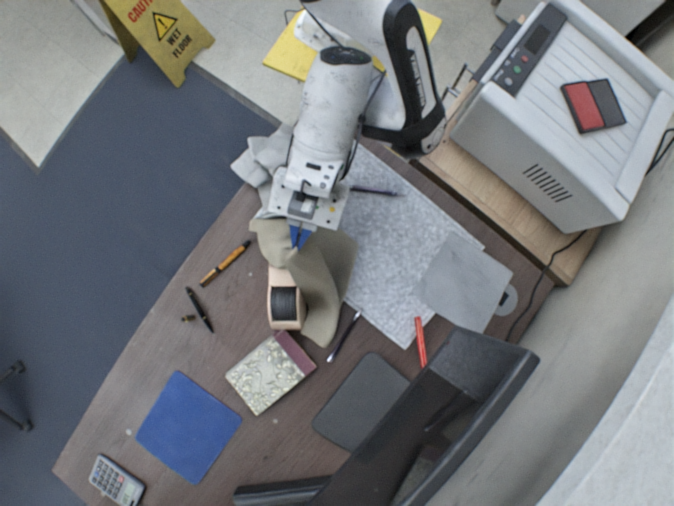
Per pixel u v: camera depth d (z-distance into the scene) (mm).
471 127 766
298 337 822
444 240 832
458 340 631
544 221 869
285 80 1615
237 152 1593
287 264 664
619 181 641
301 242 659
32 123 1610
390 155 848
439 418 487
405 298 824
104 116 1608
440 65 1621
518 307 826
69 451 800
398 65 411
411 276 827
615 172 677
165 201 1580
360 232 833
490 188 874
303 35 871
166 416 806
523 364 405
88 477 796
